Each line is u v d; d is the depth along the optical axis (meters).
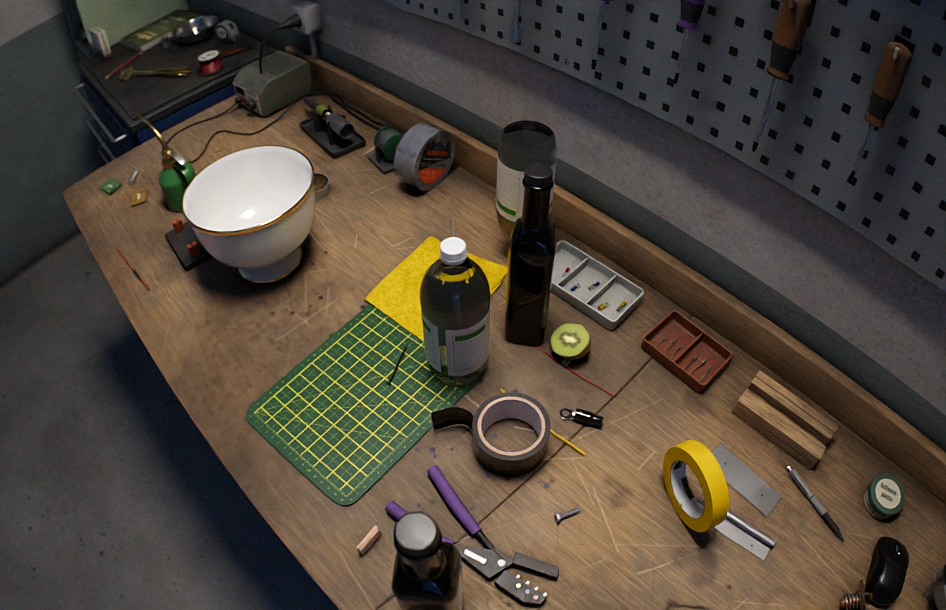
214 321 0.956
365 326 0.940
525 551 0.708
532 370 0.885
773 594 0.642
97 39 1.568
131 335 2.096
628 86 0.793
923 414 0.690
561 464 0.785
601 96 0.872
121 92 1.433
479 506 0.750
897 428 0.712
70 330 2.116
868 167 0.580
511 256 0.798
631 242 0.963
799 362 0.813
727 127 0.709
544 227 0.773
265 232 0.871
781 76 0.563
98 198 1.197
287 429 0.822
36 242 2.350
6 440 1.773
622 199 0.962
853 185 0.608
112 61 1.593
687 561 0.685
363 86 1.303
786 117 0.634
